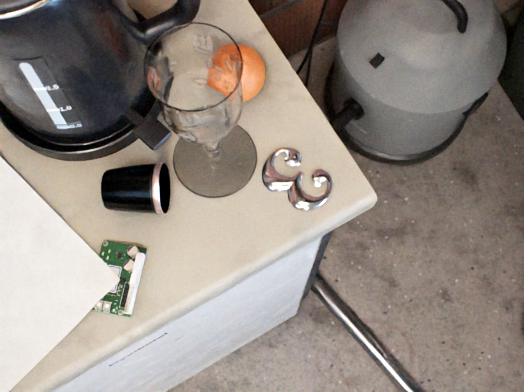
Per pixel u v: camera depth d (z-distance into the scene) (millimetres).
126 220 618
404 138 1387
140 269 599
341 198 623
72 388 698
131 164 635
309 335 1452
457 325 1456
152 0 691
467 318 1461
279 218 617
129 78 582
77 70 521
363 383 1420
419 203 1542
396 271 1494
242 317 950
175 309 594
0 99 584
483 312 1465
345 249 1510
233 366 1433
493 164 1571
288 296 1030
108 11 513
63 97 542
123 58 559
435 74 1183
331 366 1432
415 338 1448
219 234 613
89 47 510
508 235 1517
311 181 627
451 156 1577
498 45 1231
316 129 645
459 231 1521
